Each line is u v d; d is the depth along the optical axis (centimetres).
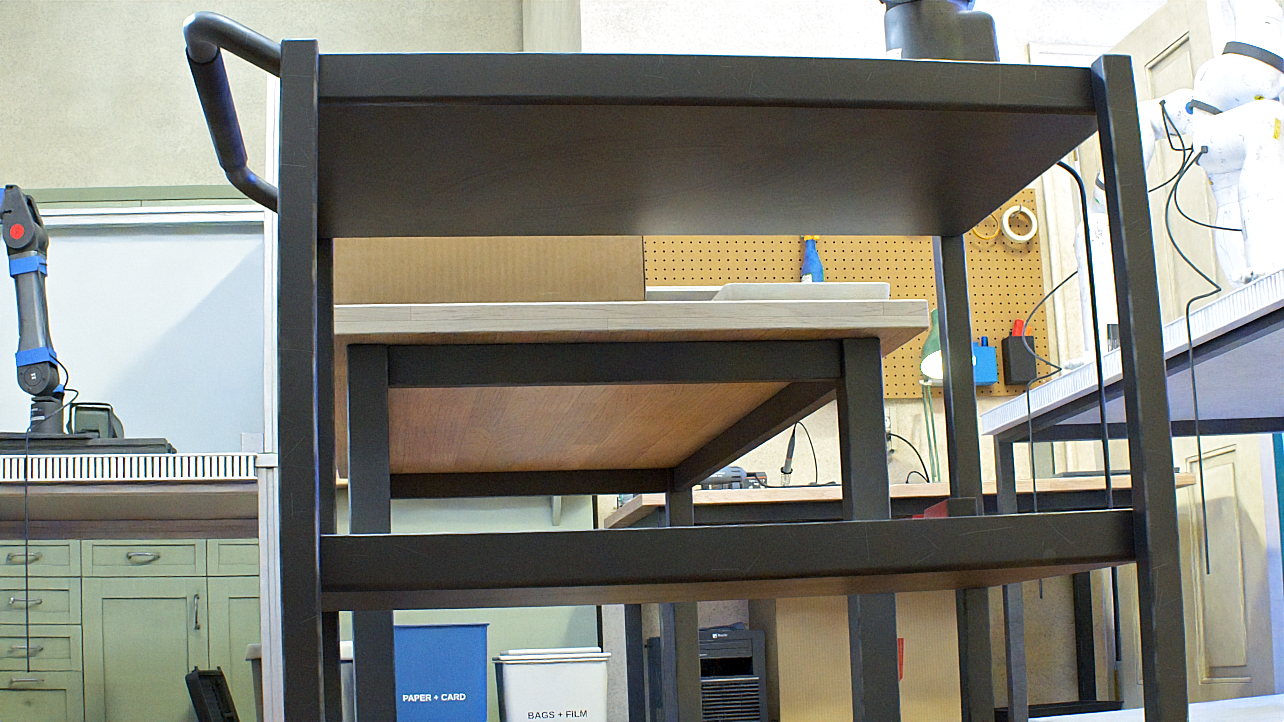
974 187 146.4
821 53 492.7
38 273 293.0
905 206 152.0
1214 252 417.9
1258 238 252.2
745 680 396.4
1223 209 328.1
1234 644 405.2
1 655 551.6
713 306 166.3
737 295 169.3
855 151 134.8
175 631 562.3
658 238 473.0
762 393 206.0
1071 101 126.1
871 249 481.5
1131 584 464.3
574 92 120.5
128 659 558.1
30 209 302.9
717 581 116.2
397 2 675.8
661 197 146.2
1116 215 122.9
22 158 642.3
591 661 397.7
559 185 141.2
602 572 114.7
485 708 392.6
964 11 132.9
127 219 392.5
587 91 120.7
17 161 641.8
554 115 123.1
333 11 671.3
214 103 130.8
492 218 150.6
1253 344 274.3
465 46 676.5
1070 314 488.0
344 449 242.0
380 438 163.3
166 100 654.9
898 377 475.8
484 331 162.6
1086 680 458.8
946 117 126.7
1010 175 142.9
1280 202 251.4
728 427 234.6
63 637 556.0
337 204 143.7
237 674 562.8
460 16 678.5
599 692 397.0
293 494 110.0
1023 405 334.6
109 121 650.1
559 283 166.0
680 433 238.6
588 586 115.2
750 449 226.9
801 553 116.9
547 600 137.2
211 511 363.0
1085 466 480.3
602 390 198.8
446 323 162.2
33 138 644.4
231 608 566.6
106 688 555.1
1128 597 465.8
